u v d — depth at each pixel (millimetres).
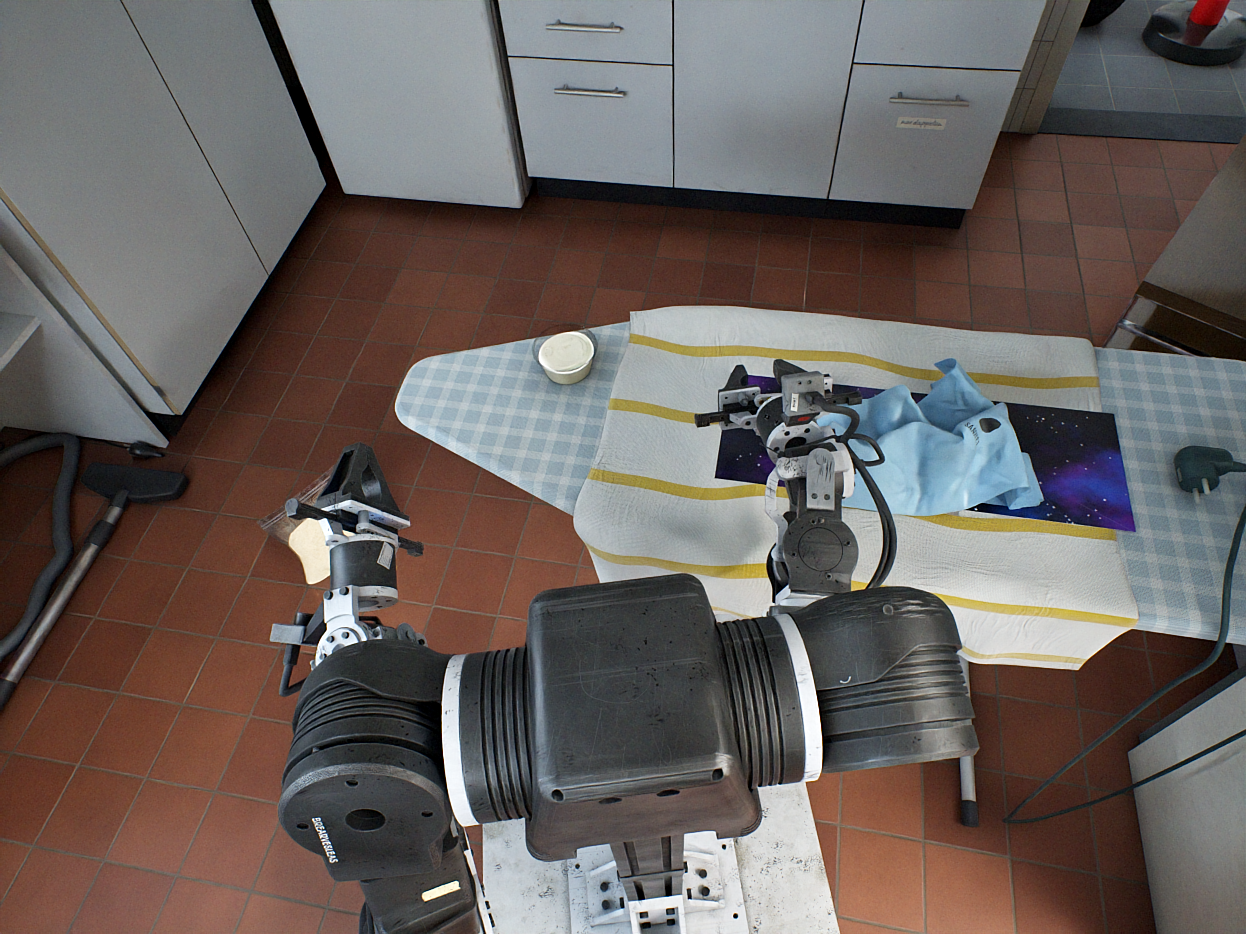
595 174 2473
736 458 963
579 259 2484
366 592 702
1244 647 1533
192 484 2070
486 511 1982
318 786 442
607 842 505
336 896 1517
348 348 2316
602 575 983
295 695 1741
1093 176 2586
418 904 542
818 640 479
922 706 456
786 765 464
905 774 1591
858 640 470
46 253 1653
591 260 2479
